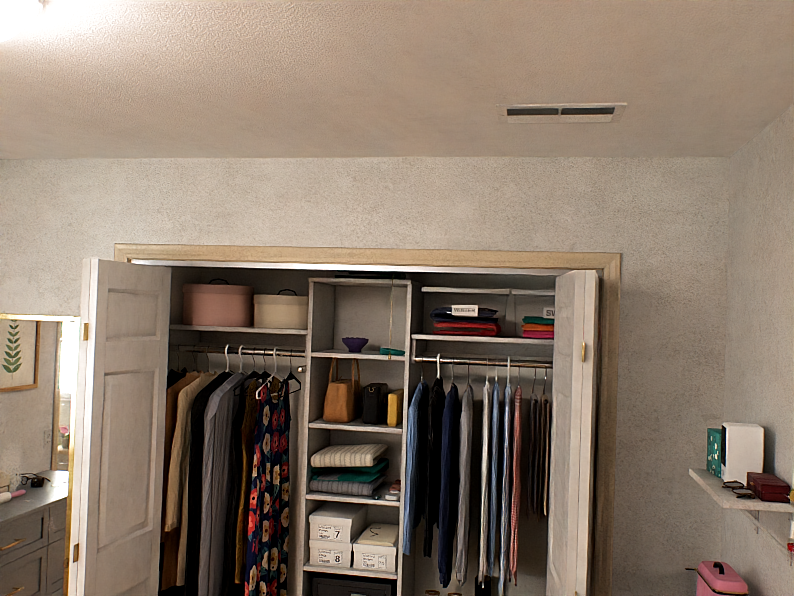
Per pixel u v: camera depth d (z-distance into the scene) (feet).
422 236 9.376
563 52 5.552
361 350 11.996
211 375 11.433
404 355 10.952
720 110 6.899
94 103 7.408
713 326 8.743
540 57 5.676
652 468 8.813
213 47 5.704
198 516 10.359
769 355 7.075
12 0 4.536
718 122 7.309
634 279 8.915
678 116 7.149
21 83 6.809
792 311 6.477
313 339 11.043
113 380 9.026
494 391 10.331
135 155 9.905
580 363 7.705
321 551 10.933
